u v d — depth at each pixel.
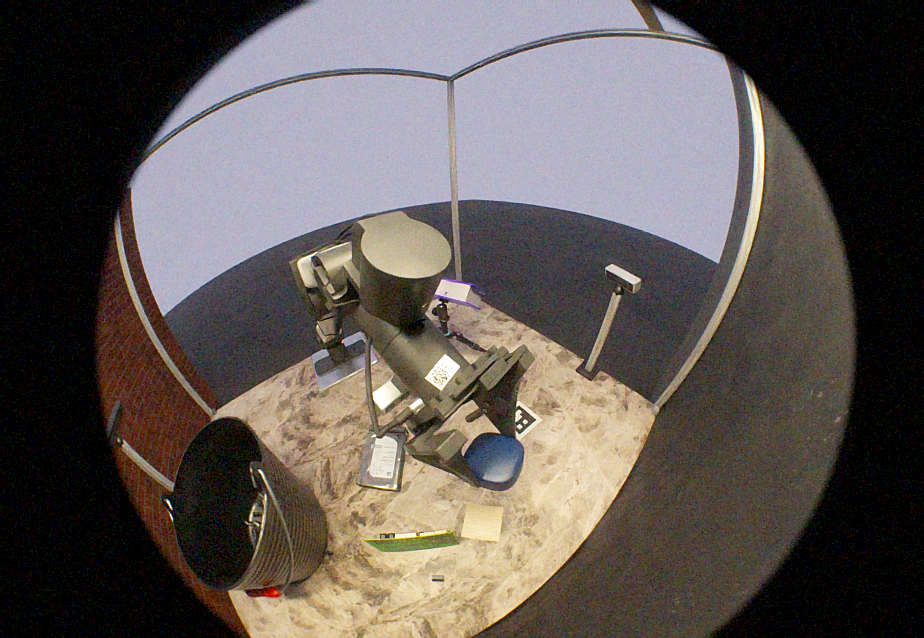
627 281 0.399
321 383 0.580
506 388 0.201
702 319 0.814
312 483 0.354
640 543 0.139
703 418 0.207
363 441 0.457
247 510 0.231
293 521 0.186
